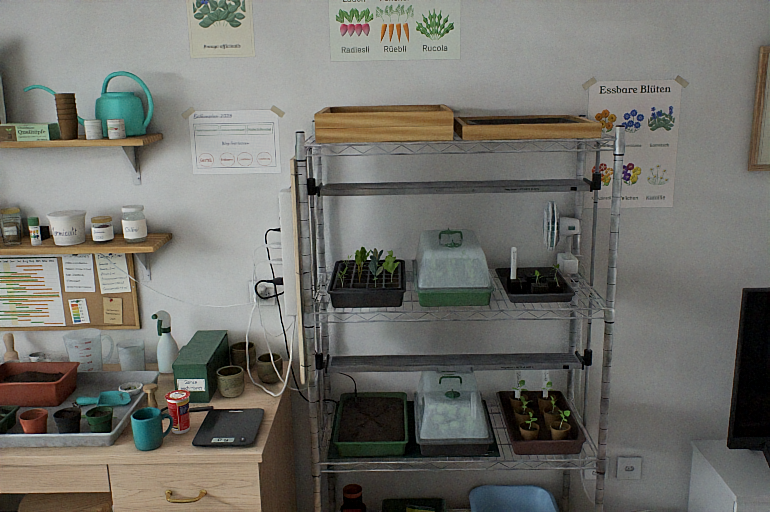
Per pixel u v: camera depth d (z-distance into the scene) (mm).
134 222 2379
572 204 2510
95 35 2392
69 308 2611
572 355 2399
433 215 2525
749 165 2460
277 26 2379
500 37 2380
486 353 2645
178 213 2533
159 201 2523
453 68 2405
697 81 2407
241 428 2113
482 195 2506
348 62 2404
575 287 2325
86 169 2499
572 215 2520
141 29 2386
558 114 2438
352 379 2526
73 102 2279
